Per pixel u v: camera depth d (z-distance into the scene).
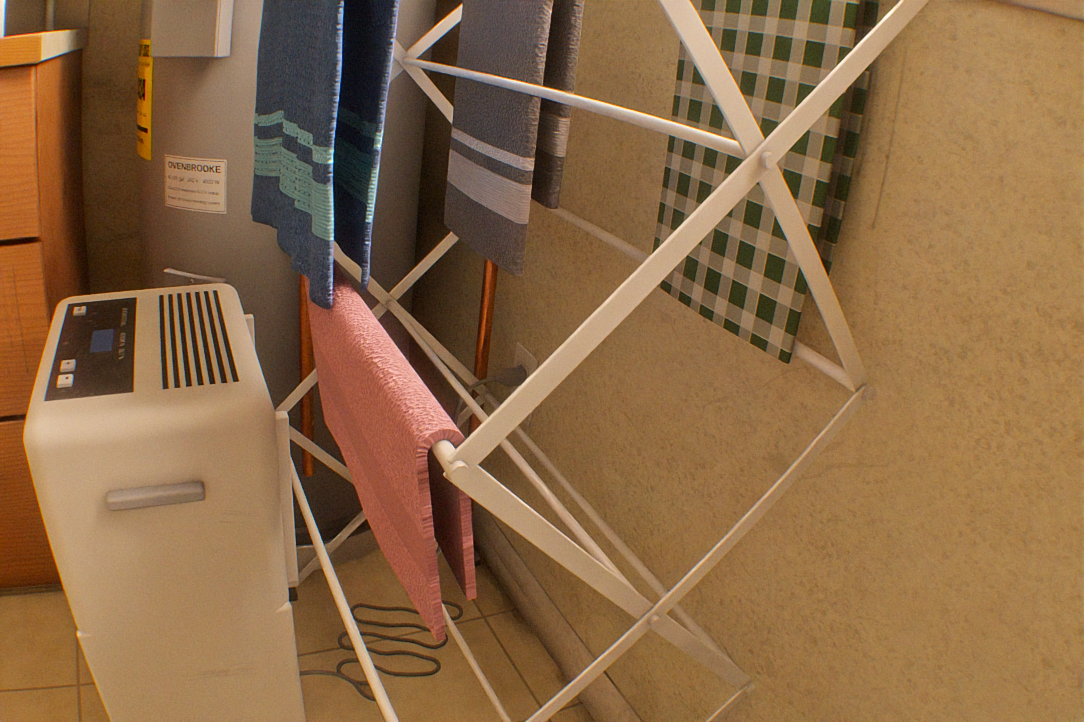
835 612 0.624
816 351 0.634
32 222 0.851
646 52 0.806
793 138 0.394
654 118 0.473
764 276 0.602
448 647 1.139
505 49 0.723
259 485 0.701
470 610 1.224
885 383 0.564
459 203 0.866
